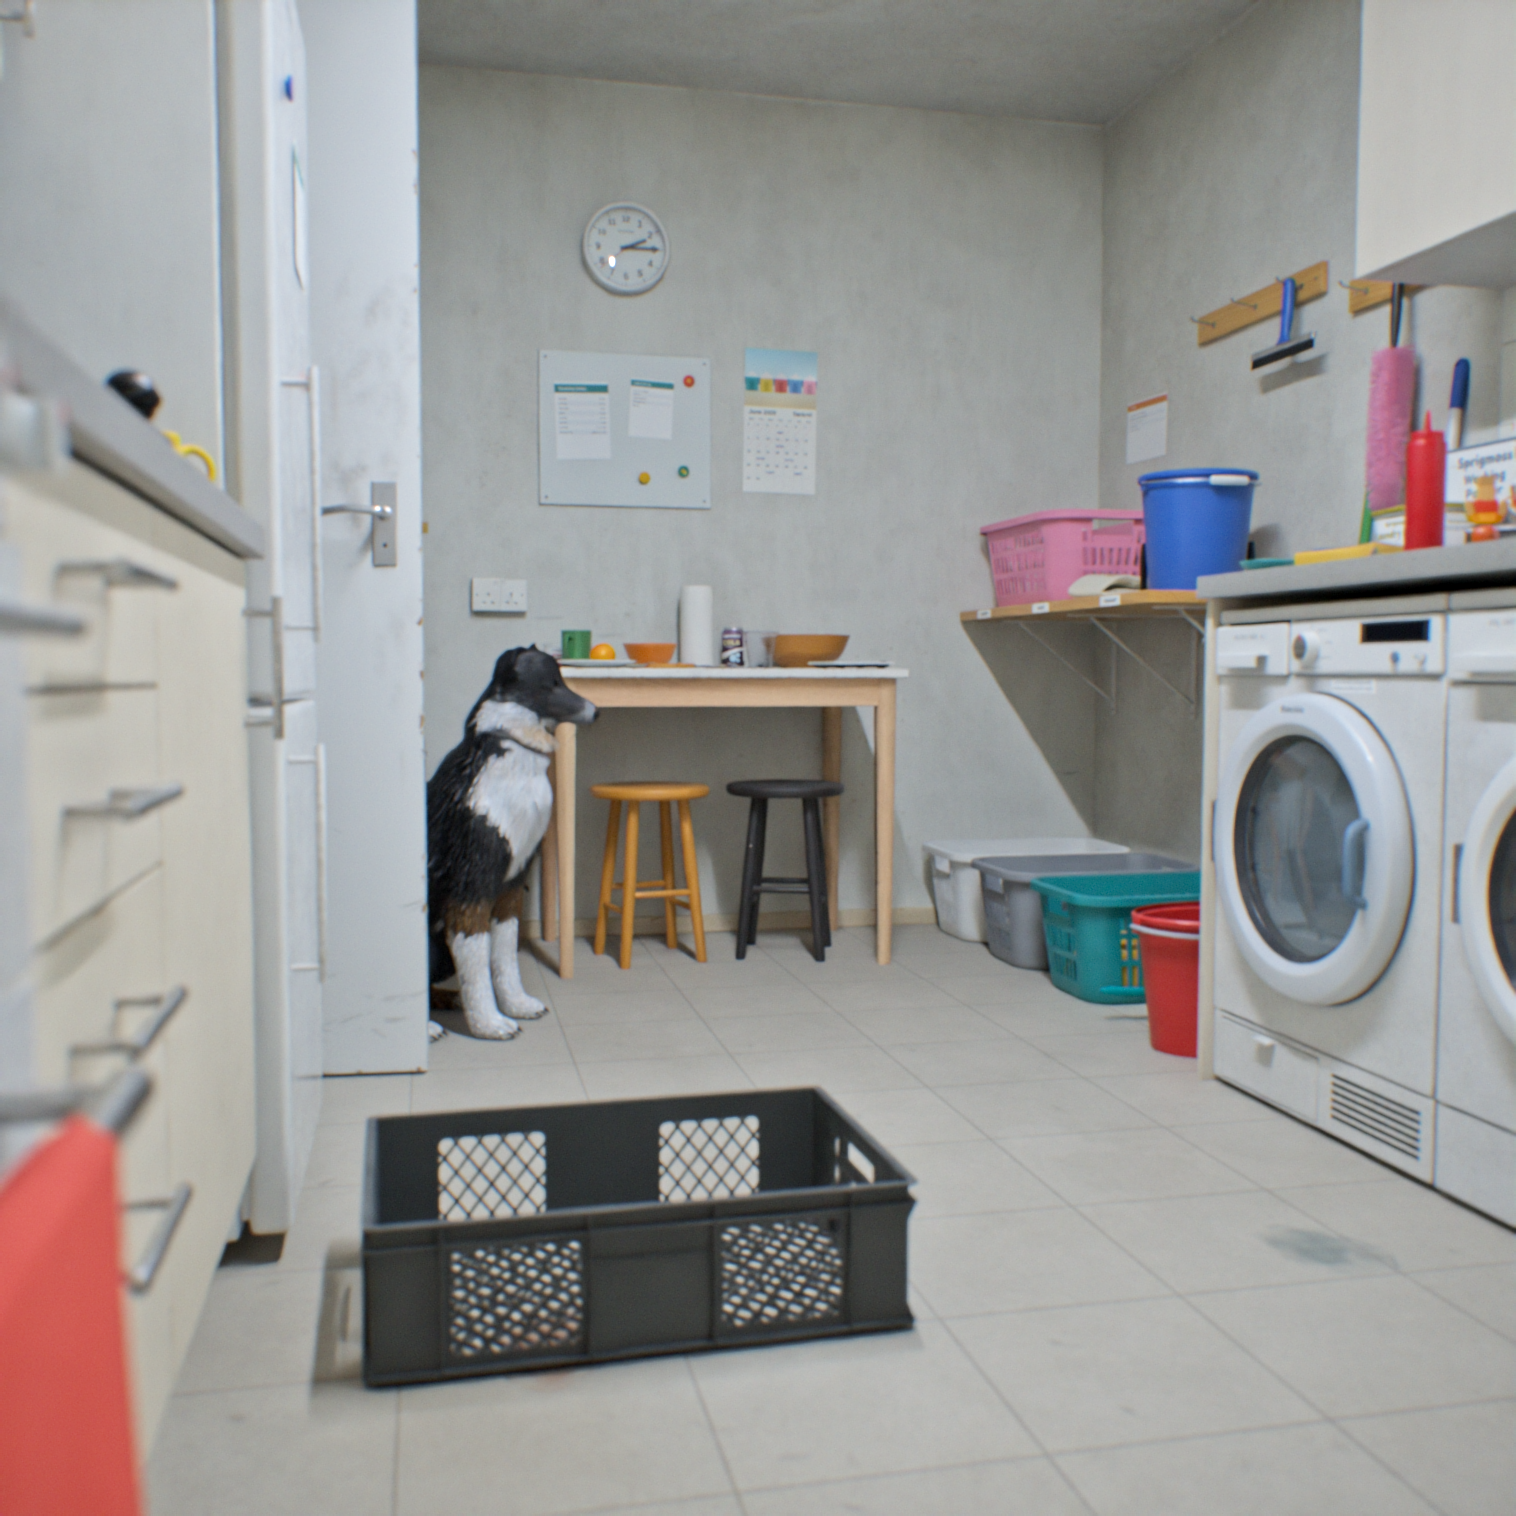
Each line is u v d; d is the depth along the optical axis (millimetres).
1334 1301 1731
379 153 2591
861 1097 2561
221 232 1754
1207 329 3738
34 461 627
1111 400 4305
